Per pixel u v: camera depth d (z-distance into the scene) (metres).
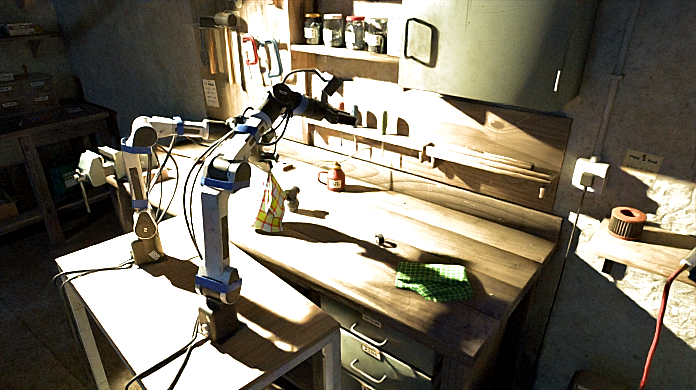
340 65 1.925
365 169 2.006
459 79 1.372
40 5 3.266
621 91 1.335
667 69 1.253
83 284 1.348
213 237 1.066
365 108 1.893
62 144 3.616
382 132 1.823
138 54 2.862
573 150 1.471
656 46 1.250
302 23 1.876
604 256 1.288
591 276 1.579
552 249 1.554
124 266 1.427
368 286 1.373
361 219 1.734
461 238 1.612
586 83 1.383
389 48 1.636
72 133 3.119
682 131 1.281
